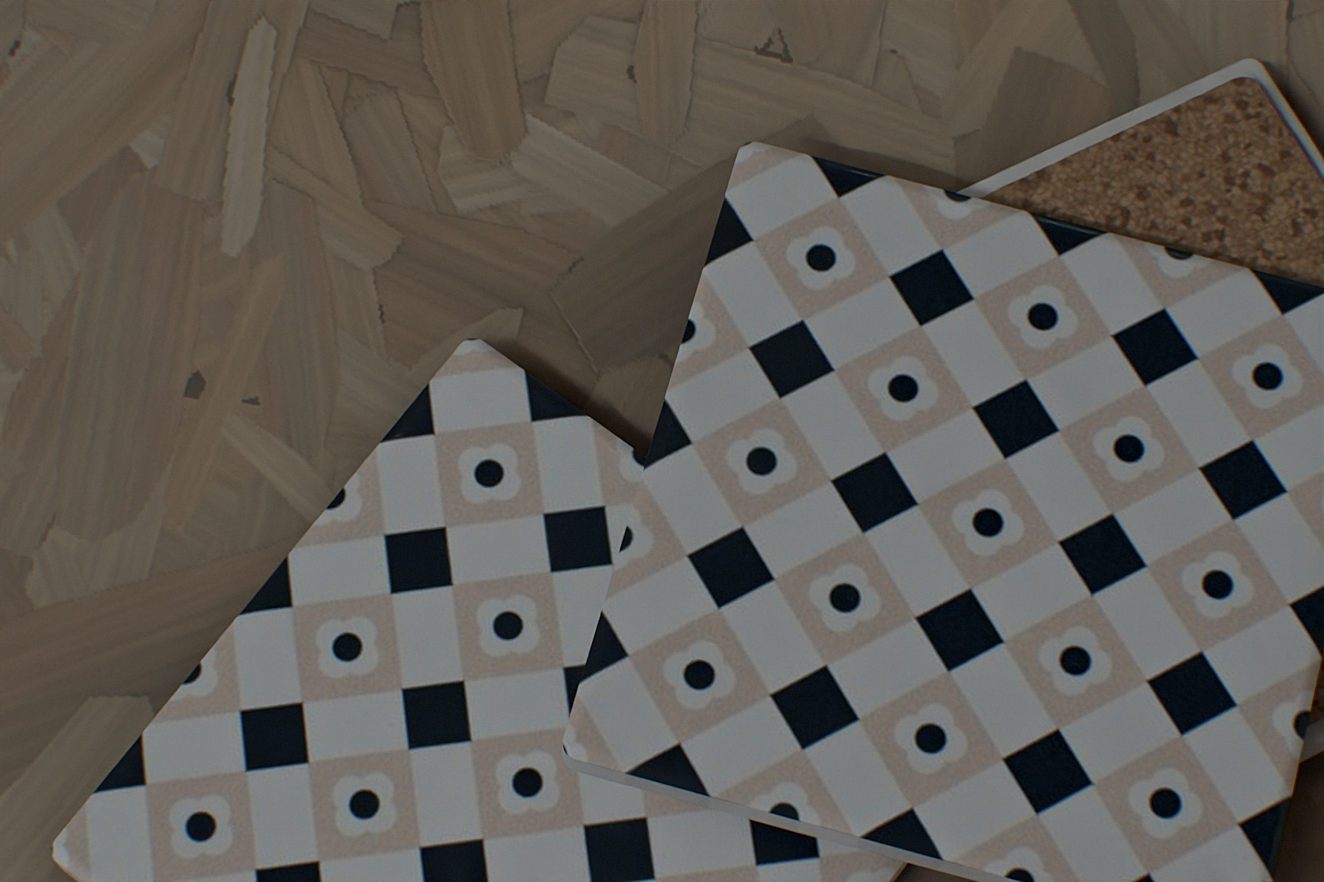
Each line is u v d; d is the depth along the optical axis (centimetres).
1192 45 58.6
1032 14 58.9
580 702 52.6
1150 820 52.2
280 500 56.7
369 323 57.5
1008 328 54.9
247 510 56.6
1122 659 53.1
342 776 54.4
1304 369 54.8
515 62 58.8
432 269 57.8
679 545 53.5
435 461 55.9
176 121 58.6
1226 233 56.5
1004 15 58.9
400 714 54.7
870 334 54.8
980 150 58.2
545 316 57.5
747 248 55.3
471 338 56.6
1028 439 54.3
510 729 54.6
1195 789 52.4
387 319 57.5
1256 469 54.2
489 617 55.1
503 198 58.1
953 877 54.7
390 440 56.0
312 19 59.1
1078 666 53.0
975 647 53.1
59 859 54.2
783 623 53.1
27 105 58.8
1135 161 56.9
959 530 53.7
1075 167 56.9
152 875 54.0
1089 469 54.1
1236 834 52.2
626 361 57.2
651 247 57.8
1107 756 52.5
